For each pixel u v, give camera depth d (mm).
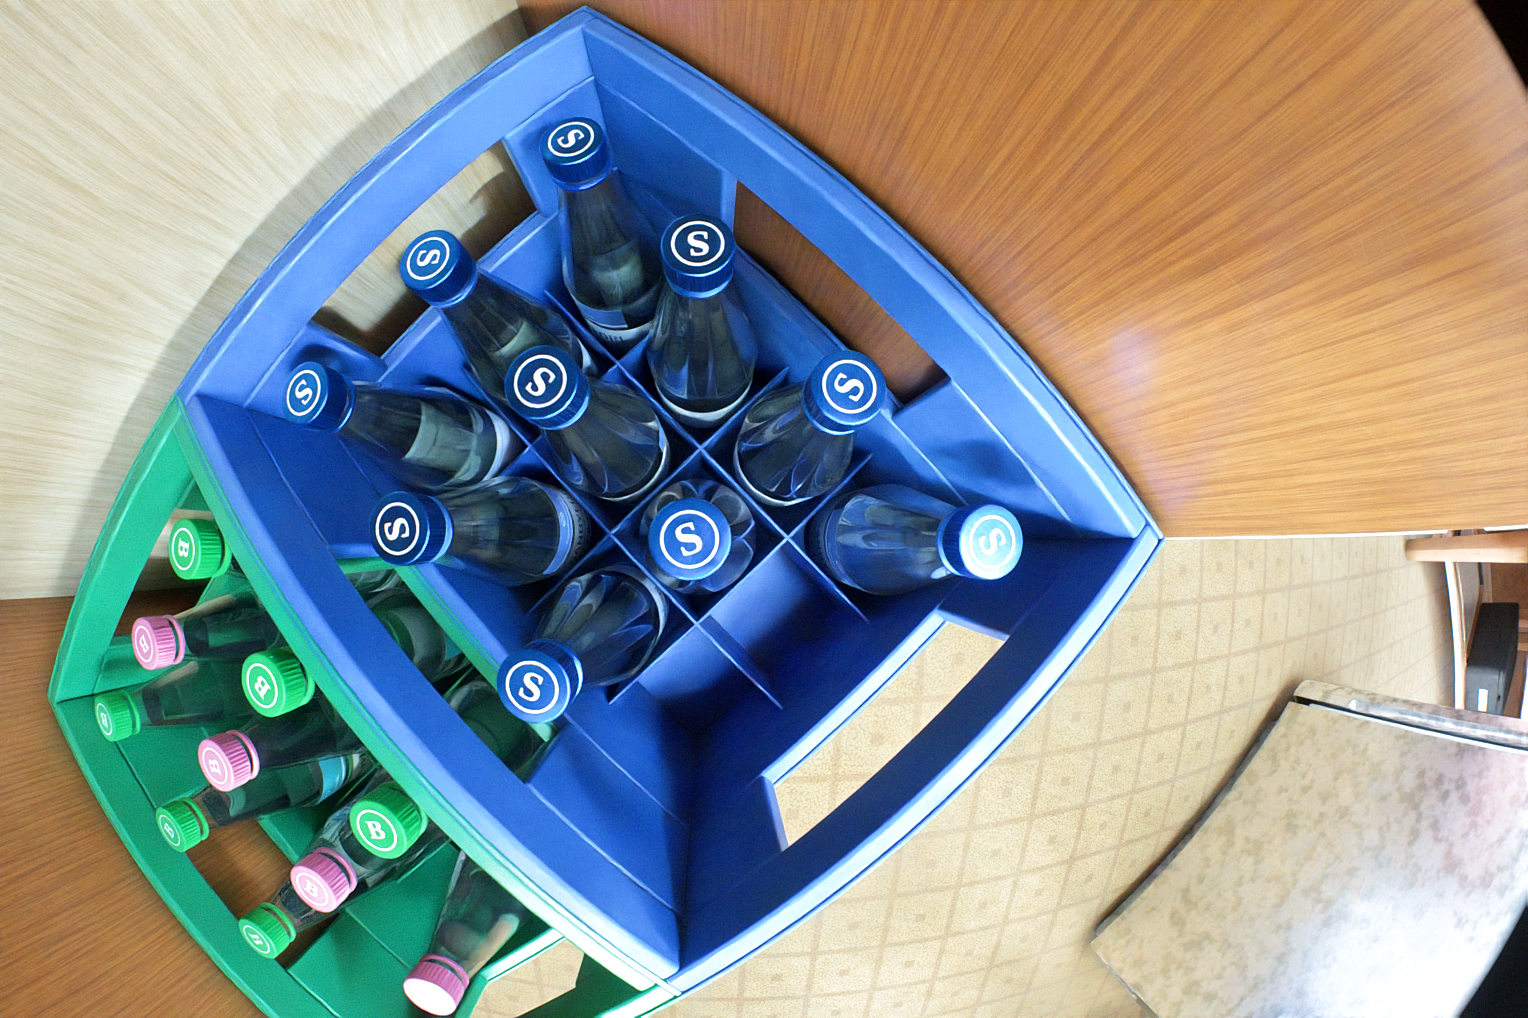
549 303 449
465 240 452
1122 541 210
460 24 253
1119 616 638
